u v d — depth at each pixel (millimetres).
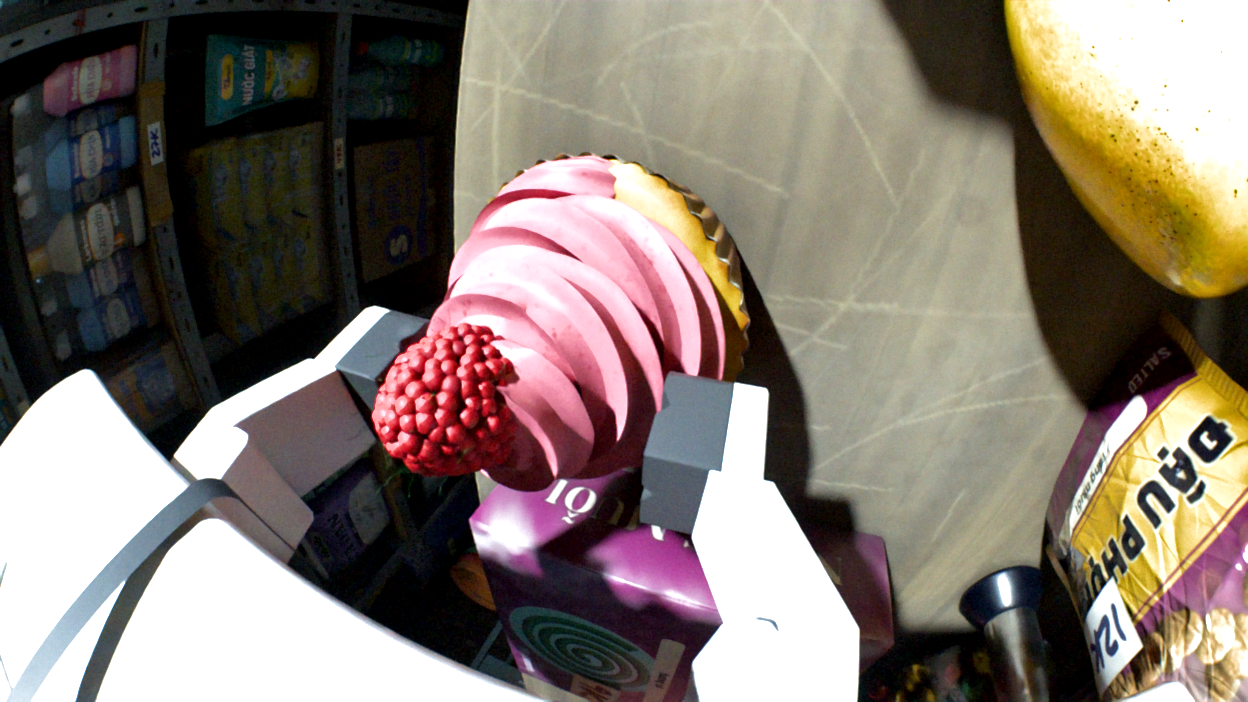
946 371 102
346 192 794
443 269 1253
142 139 298
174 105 472
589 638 131
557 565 112
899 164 85
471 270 63
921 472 116
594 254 65
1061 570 101
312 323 961
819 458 124
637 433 68
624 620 117
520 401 52
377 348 61
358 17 813
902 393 108
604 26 88
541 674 168
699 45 85
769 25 80
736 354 84
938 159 82
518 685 1104
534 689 311
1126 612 52
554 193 73
